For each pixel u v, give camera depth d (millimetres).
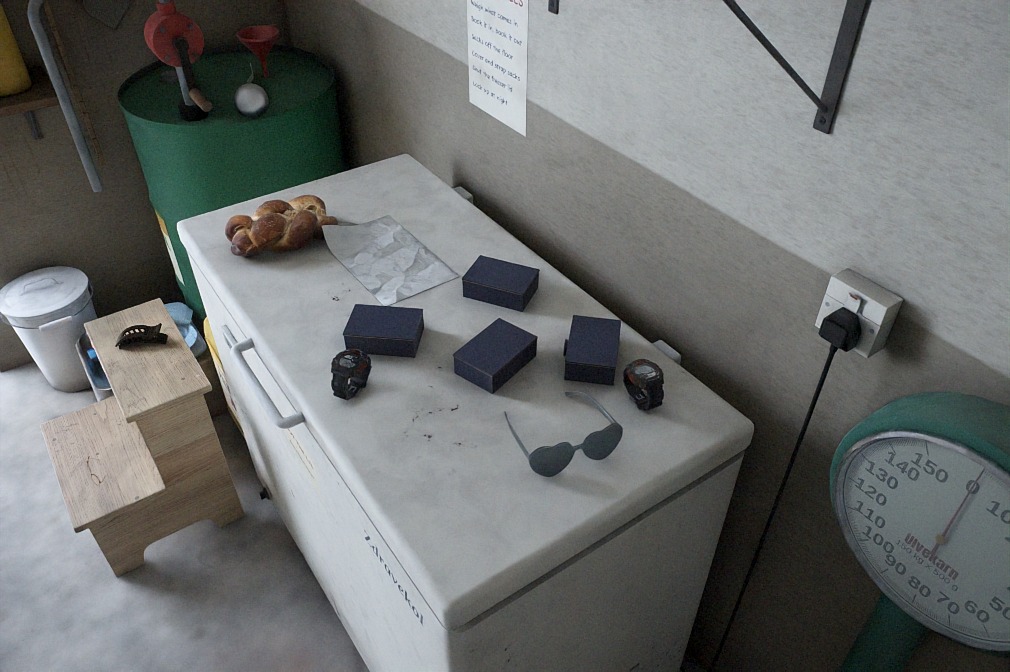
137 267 2616
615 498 1082
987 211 871
